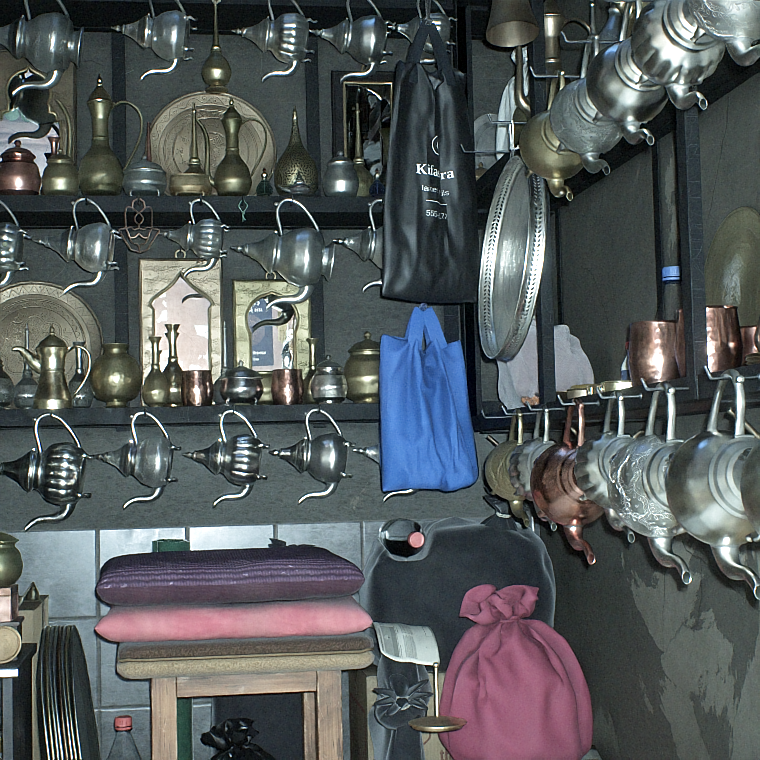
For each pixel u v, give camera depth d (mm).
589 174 2770
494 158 3343
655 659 2543
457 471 2865
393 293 2679
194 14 3141
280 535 3233
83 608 3160
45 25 2923
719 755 2252
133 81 3255
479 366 3088
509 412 2681
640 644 2623
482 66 3377
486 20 3232
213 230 2961
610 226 2764
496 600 2772
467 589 2939
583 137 1910
